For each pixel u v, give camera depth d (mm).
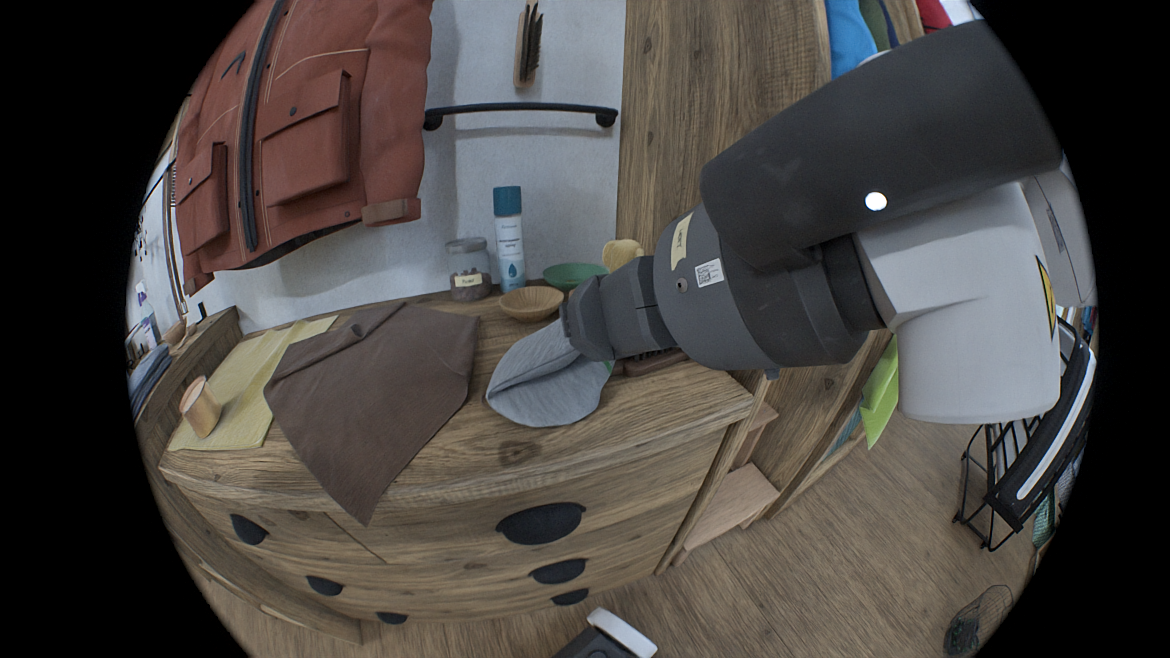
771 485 753
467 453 213
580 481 258
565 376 280
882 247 53
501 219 452
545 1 313
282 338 325
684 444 297
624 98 466
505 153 463
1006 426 418
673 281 118
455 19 276
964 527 441
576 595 476
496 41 336
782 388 727
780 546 739
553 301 456
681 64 300
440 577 279
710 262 99
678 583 671
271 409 186
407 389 270
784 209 53
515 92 408
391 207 284
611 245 381
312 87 129
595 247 628
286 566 159
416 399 258
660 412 272
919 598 317
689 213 121
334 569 199
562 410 253
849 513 788
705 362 132
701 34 244
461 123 402
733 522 657
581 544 343
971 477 649
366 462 180
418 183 313
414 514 201
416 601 312
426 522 212
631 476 288
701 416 268
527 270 594
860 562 587
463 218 491
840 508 820
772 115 212
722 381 316
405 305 463
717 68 249
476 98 387
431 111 324
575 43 388
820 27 119
